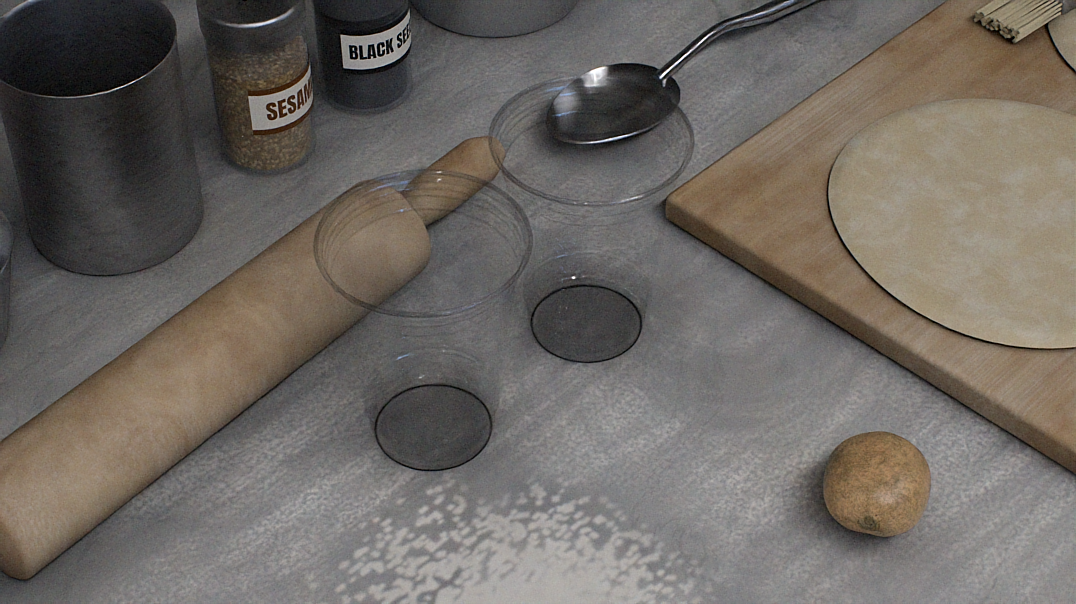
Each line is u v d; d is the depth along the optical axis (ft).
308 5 3.760
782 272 3.125
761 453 2.900
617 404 2.975
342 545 2.770
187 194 3.191
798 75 3.594
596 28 3.704
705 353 3.056
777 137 3.364
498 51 3.649
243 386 2.855
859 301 3.059
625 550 2.764
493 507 2.823
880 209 3.204
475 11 3.629
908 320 3.027
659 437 2.924
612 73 3.535
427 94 3.551
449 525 2.798
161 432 2.756
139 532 2.787
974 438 2.922
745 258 3.177
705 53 3.644
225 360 2.830
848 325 3.070
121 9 3.158
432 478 2.864
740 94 3.551
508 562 2.748
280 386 3.003
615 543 2.773
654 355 3.053
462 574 2.729
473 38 3.680
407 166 3.398
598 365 3.037
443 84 3.573
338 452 2.902
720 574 2.732
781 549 2.765
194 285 3.172
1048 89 3.467
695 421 2.949
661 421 2.949
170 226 3.178
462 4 3.624
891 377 3.017
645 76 3.532
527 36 3.684
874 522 2.706
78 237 3.126
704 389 2.998
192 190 3.209
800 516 2.810
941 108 3.400
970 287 3.063
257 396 2.904
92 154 3.001
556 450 2.905
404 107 3.522
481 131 3.470
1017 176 3.266
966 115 3.390
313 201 3.328
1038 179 3.261
